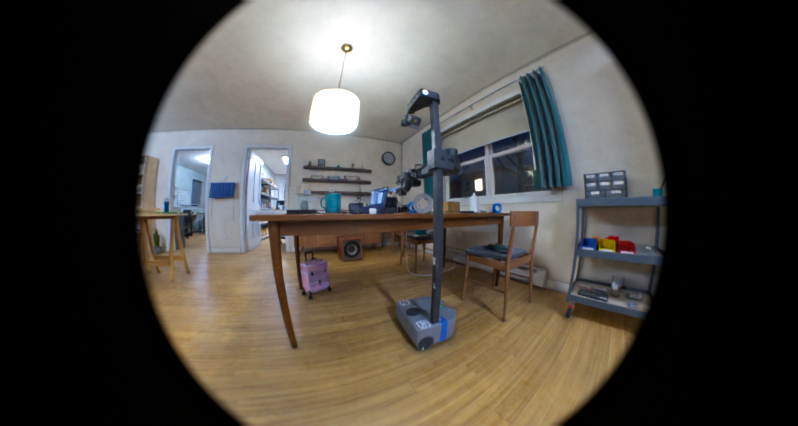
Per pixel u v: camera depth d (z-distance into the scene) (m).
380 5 0.791
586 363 0.390
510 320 0.913
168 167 1.555
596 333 0.527
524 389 0.400
